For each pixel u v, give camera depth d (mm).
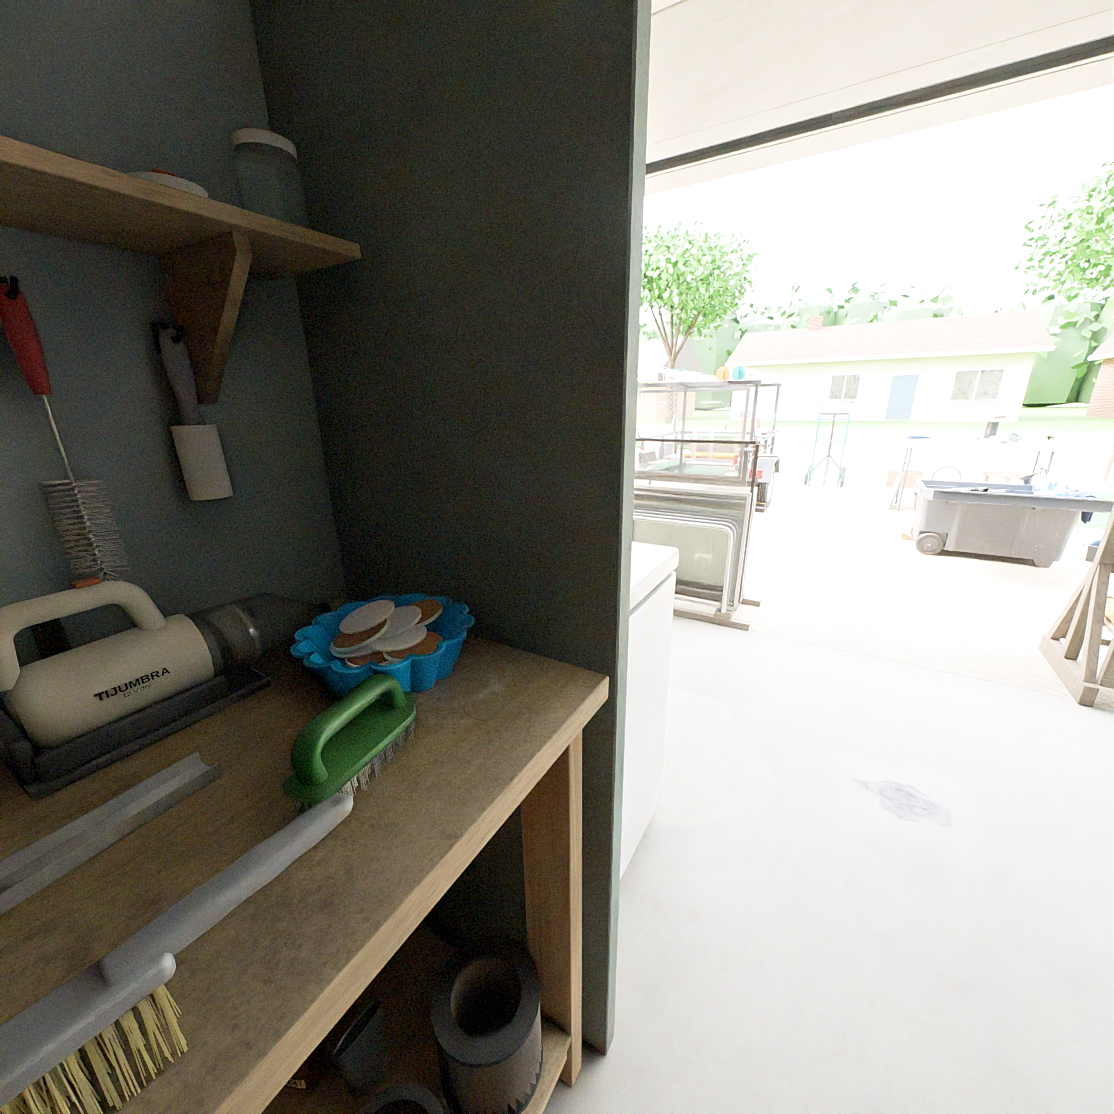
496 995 843
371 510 839
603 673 673
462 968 791
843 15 1295
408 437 743
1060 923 1152
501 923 992
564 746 560
